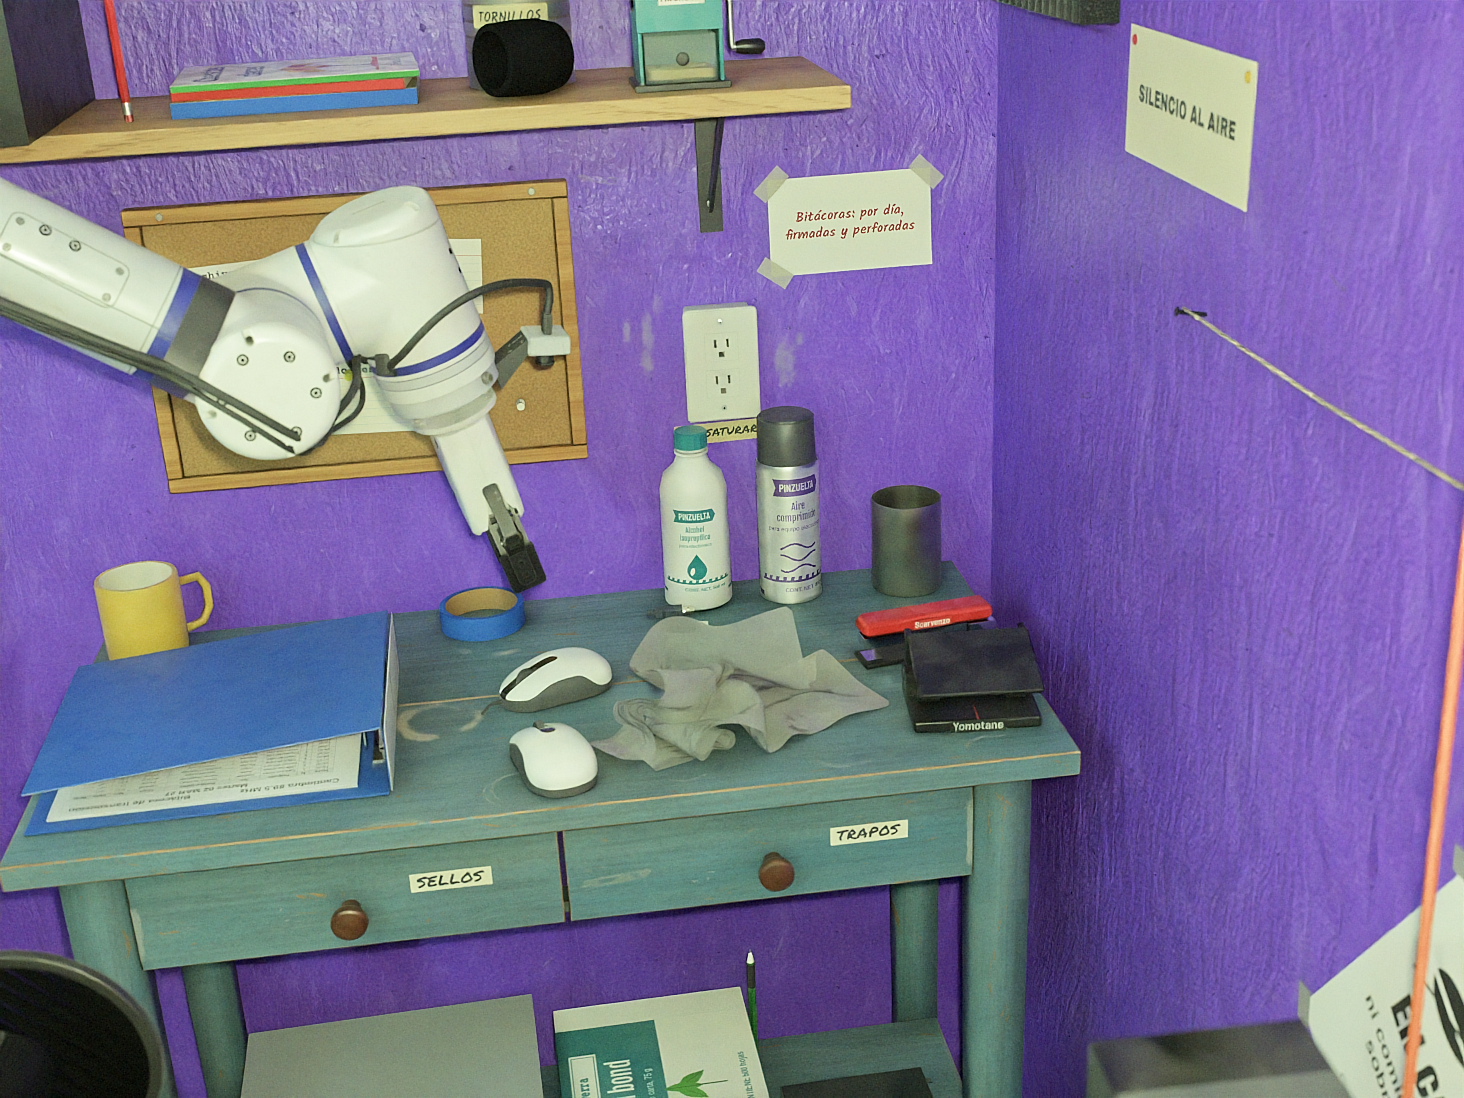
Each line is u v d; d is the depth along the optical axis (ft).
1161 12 4.321
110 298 3.903
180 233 5.558
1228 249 4.051
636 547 6.221
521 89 4.919
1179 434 4.462
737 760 5.020
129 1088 3.342
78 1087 3.349
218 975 6.249
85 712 5.177
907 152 5.826
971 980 5.430
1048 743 5.031
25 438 5.780
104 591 5.630
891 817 5.131
